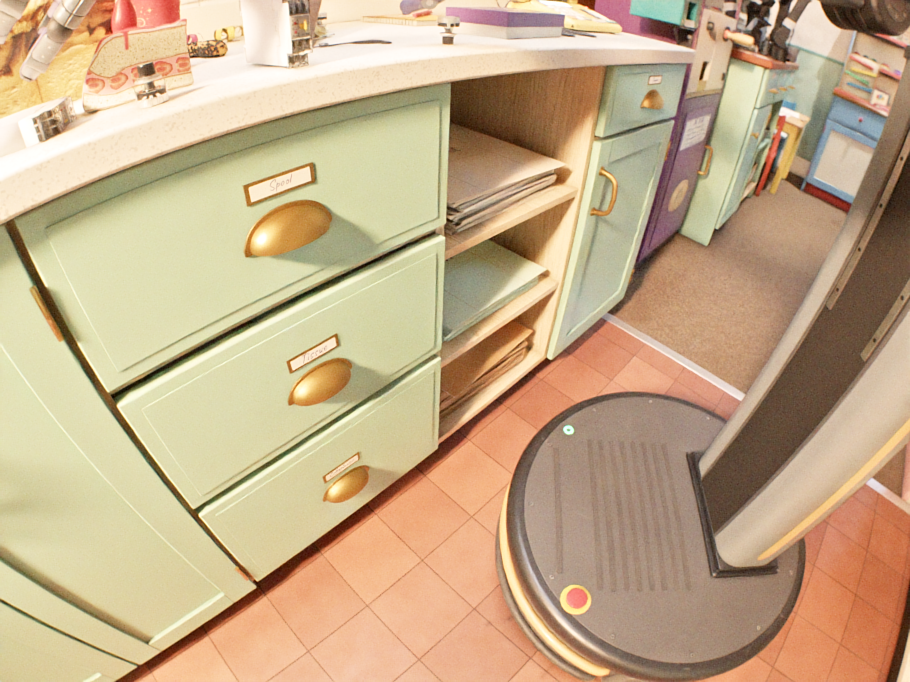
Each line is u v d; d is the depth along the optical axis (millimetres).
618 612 601
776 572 613
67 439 374
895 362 344
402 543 947
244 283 445
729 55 1385
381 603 844
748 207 2363
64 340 329
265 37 382
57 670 472
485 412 1226
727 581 620
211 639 753
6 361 297
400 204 546
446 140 544
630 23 1225
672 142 1346
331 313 558
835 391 438
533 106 875
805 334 508
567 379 1320
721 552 635
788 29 1408
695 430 859
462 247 722
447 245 711
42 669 447
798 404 509
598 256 1119
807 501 477
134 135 284
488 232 752
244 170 382
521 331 1154
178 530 542
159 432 451
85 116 318
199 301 416
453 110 1032
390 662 754
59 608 432
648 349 1421
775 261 1905
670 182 1501
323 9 805
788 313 1597
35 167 240
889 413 357
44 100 366
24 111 286
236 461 562
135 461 443
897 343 342
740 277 1774
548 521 723
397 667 747
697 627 569
